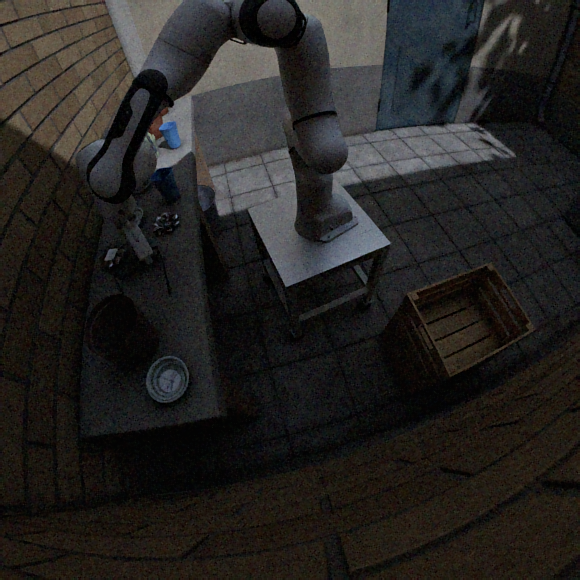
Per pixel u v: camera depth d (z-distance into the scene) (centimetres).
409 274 136.3
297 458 94.0
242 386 114.5
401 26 141.5
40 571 8.4
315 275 82.5
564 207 152.4
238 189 186.4
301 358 119.0
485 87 189.0
